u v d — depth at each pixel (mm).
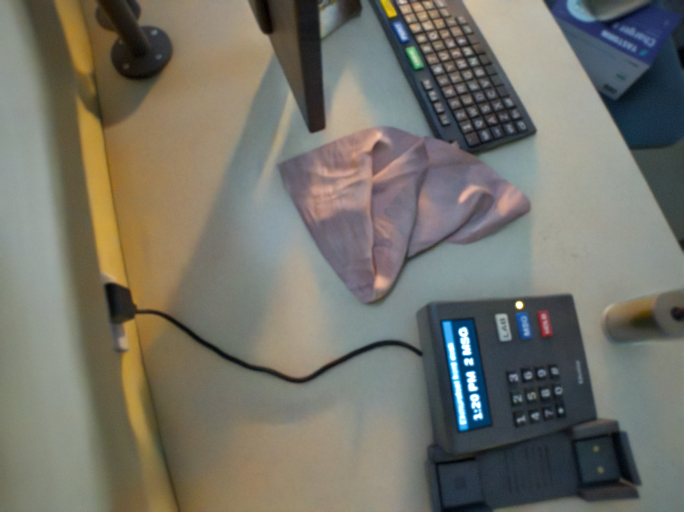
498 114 567
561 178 565
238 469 458
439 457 429
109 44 604
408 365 494
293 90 448
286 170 554
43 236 173
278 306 507
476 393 423
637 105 895
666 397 491
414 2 614
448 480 434
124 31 535
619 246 542
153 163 553
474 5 643
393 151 566
